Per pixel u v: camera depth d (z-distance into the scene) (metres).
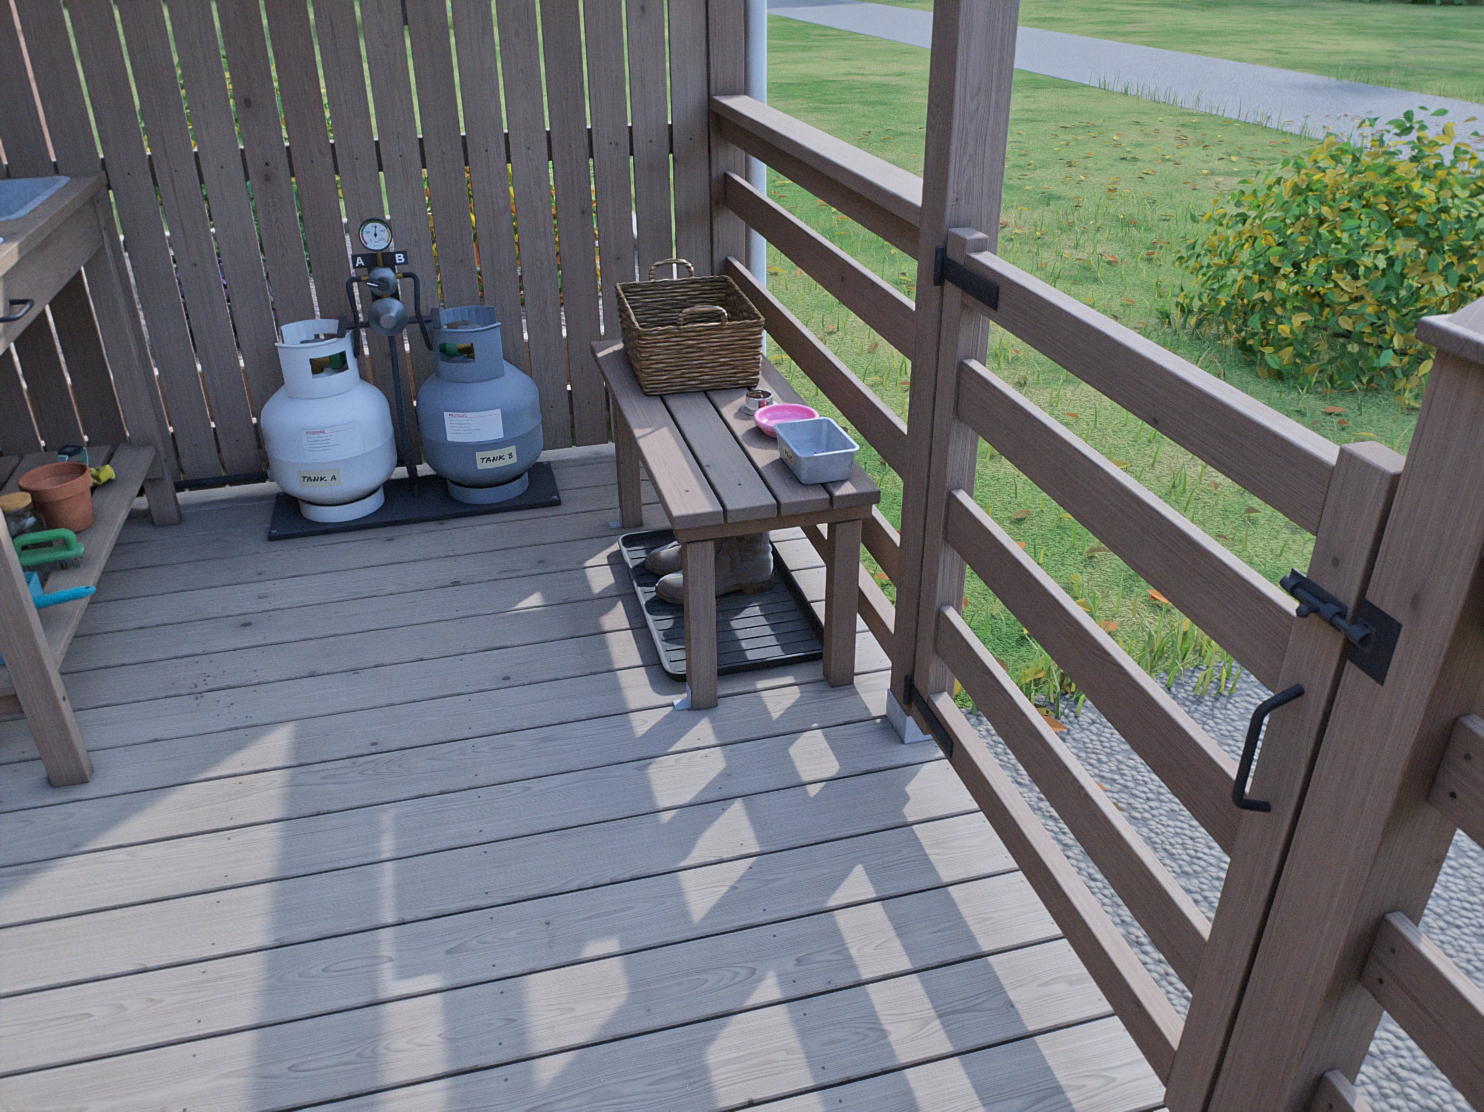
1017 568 1.570
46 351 2.719
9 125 2.482
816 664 2.302
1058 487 1.430
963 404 1.669
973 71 1.537
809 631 2.402
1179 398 1.152
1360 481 0.927
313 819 1.913
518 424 2.810
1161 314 4.256
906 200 1.749
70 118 2.508
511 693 2.225
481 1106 1.441
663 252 3.000
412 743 2.091
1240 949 1.168
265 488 3.052
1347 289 3.645
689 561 2.015
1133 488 1.276
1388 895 0.999
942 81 1.572
